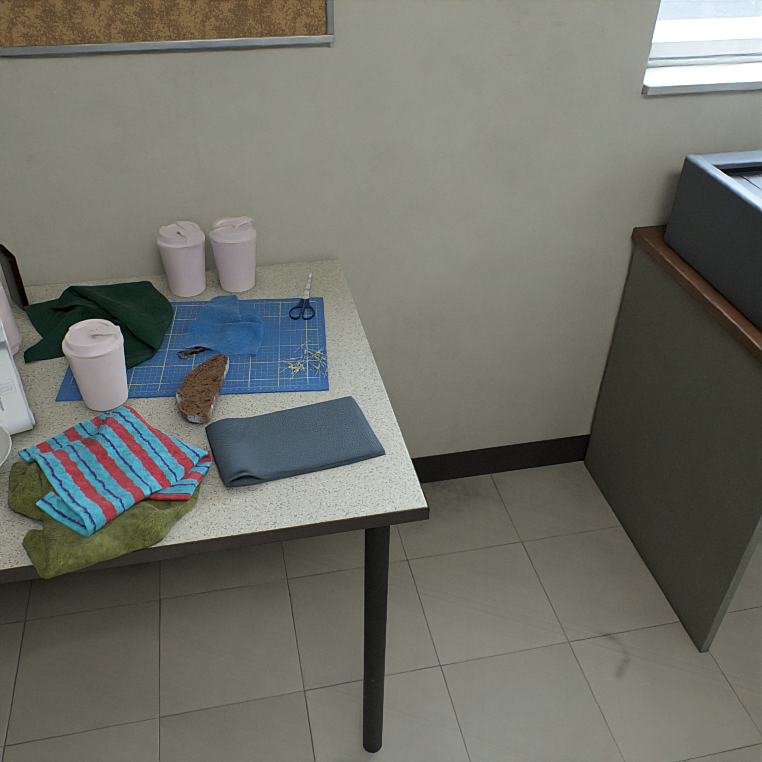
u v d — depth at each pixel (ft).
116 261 5.312
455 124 5.236
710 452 5.410
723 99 5.541
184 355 4.589
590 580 6.367
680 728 5.375
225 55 4.678
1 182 4.845
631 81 5.315
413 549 6.600
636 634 5.969
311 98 4.935
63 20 4.351
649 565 6.434
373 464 3.889
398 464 3.892
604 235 6.019
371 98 5.014
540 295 6.234
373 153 5.237
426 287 5.962
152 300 4.938
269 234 5.429
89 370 3.977
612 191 5.800
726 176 5.106
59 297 4.941
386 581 4.181
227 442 3.907
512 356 6.552
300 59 4.781
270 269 5.433
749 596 6.264
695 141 5.695
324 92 4.929
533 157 5.500
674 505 5.948
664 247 5.745
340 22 4.702
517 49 5.023
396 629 5.970
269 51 4.716
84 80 4.597
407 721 5.385
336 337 4.777
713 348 5.239
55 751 5.184
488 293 6.116
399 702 5.496
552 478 7.301
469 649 5.843
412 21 4.785
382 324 6.081
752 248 4.838
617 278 6.293
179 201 5.154
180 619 6.013
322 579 6.336
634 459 6.476
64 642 5.839
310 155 5.154
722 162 5.315
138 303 4.911
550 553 6.586
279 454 3.899
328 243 5.566
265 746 5.231
